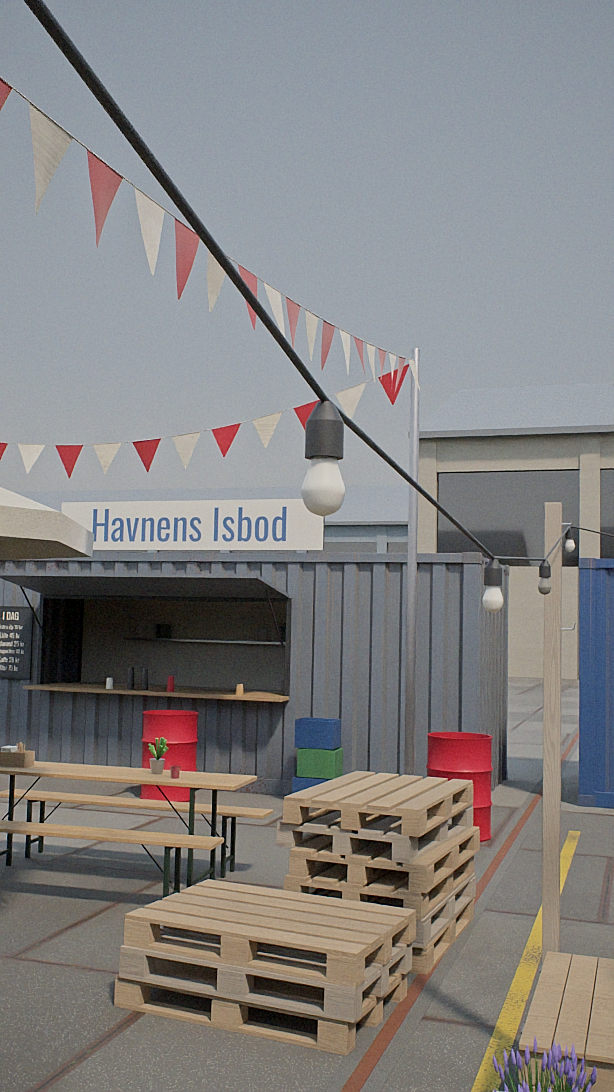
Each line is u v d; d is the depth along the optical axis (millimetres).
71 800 7881
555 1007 3702
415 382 8859
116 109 607
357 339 7001
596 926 6507
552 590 4511
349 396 9001
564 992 3858
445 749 9004
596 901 7101
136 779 7004
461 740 8961
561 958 4251
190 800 6902
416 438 8826
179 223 4238
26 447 9543
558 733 4457
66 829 6776
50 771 7267
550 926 4406
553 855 4425
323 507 997
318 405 1011
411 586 8731
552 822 4436
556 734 4459
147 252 3927
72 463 9464
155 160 655
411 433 8838
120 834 6661
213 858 7285
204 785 6870
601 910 6878
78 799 7891
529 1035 3444
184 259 4315
